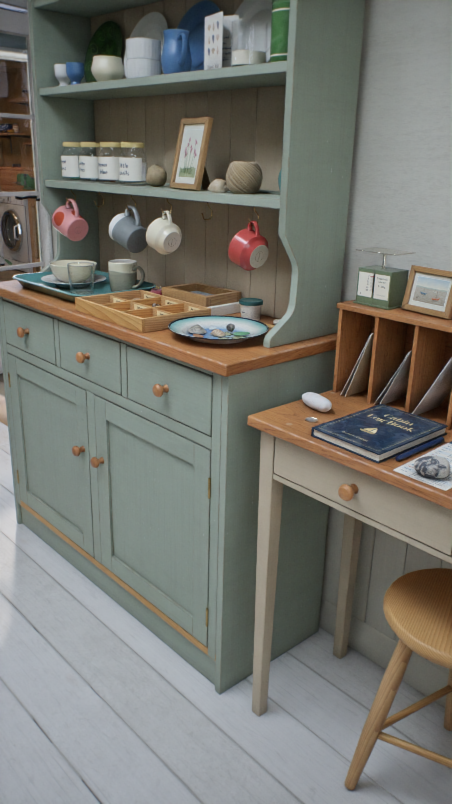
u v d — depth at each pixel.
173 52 1.610
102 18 2.028
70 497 2.077
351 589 1.740
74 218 2.057
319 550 1.801
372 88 1.454
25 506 2.340
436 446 1.244
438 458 1.117
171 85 1.644
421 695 1.692
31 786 1.421
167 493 1.667
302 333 1.542
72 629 1.894
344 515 1.678
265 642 1.540
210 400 1.450
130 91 1.825
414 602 1.310
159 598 1.791
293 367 1.522
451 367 1.316
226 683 1.680
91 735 1.549
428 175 1.401
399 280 1.399
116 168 1.917
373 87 1.451
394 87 1.415
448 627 1.242
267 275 1.750
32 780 1.434
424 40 1.345
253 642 1.711
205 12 1.700
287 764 1.489
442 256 1.417
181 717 1.606
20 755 1.493
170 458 1.625
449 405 1.310
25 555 2.236
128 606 1.959
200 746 1.528
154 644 1.844
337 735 1.567
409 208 1.449
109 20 2.005
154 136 1.966
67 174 2.069
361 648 1.824
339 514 1.785
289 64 1.313
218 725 1.586
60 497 2.130
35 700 1.644
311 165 1.413
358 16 1.387
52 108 2.069
